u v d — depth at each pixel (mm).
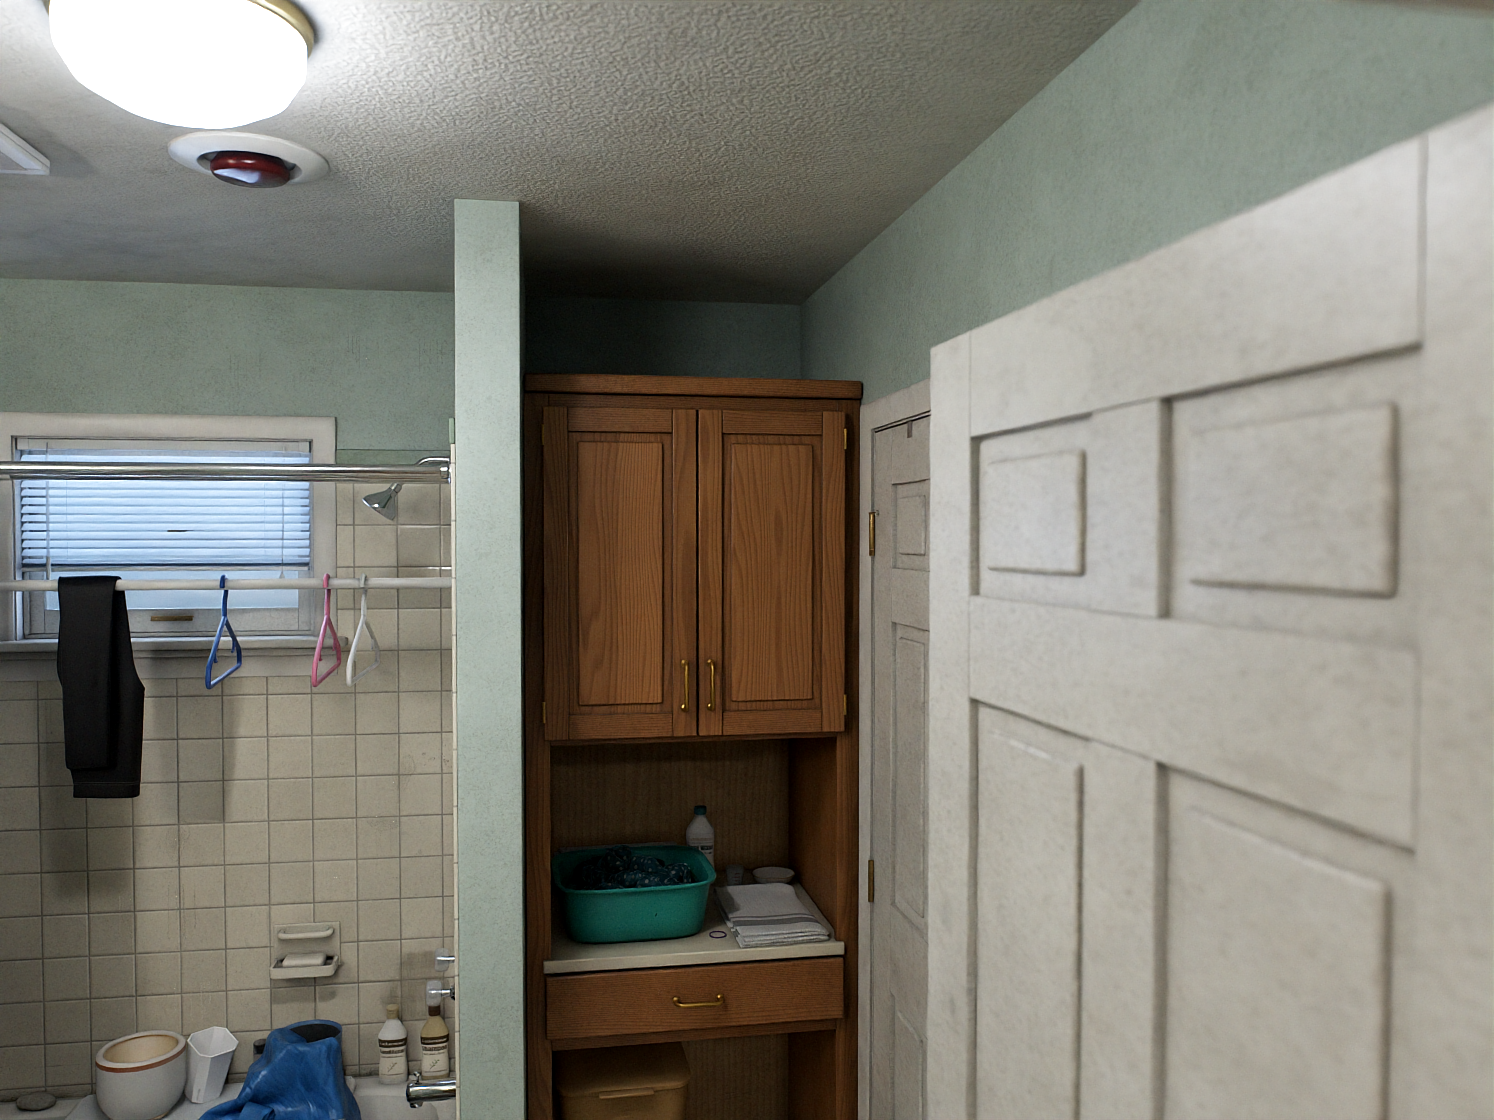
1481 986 577
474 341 2115
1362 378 671
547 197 2102
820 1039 2734
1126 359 906
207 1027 2850
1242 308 764
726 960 2464
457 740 2126
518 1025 2156
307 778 2880
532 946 2401
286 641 2828
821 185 2031
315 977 2893
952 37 1426
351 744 2897
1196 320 815
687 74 1542
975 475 1213
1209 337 800
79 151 1839
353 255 2532
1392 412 645
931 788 1323
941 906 1294
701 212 2201
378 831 2913
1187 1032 835
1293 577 721
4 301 2740
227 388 2834
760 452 2444
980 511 1211
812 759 2805
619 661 2401
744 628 2446
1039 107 1601
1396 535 646
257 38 1296
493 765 2138
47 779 2773
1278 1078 736
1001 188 1735
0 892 2760
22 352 2750
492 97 1621
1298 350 710
